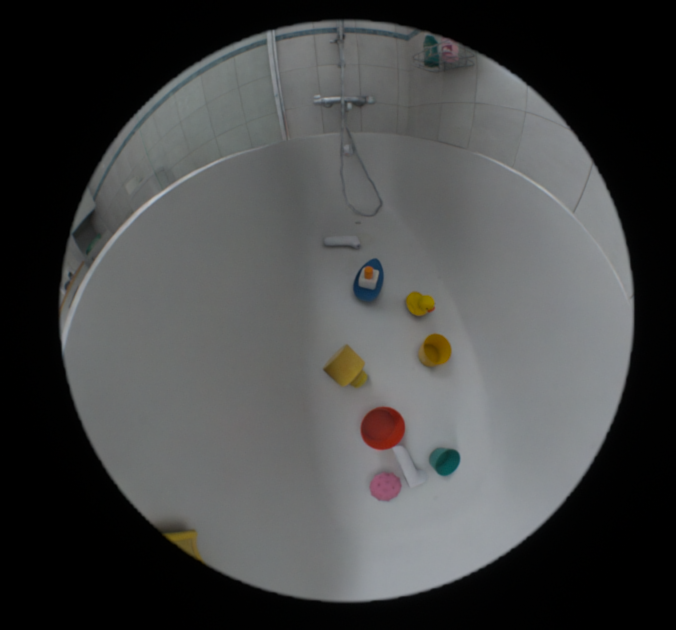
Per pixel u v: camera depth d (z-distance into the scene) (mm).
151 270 74
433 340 378
